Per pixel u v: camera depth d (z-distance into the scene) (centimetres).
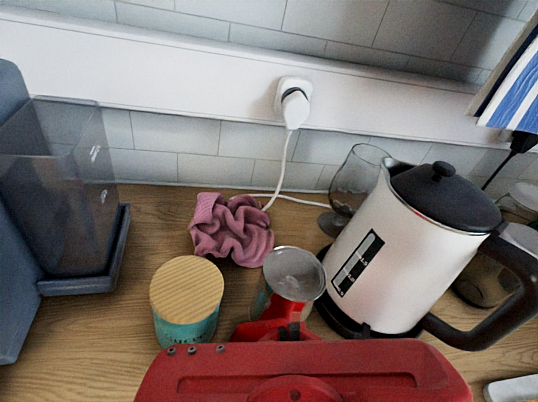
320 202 60.5
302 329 24.0
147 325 34.9
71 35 33.6
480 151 62.0
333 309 39.1
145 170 53.5
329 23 40.9
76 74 36.5
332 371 17.2
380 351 18.9
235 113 43.0
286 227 52.7
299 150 55.2
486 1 41.8
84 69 36.2
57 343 31.7
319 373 17.2
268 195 58.4
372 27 42.1
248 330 34.5
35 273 32.5
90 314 34.7
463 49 46.2
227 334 35.8
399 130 49.2
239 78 39.6
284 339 24.2
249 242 46.4
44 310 34.1
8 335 27.7
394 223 29.6
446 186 29.9
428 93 45.2
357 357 18.4
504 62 31.7
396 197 29.3
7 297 27.5
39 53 34.4
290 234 51.5
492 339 29.8
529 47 28.3
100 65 36.2
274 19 39.6
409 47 44.8
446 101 46.6
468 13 42.6
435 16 42.2
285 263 32.8
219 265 43.6
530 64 29.7
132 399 29.1
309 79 41.0
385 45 44.1
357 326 37.1
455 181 31.2
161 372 18.2
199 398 15.7
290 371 17.5
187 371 18.1
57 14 35.1
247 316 38.1
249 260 43.7
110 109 44.9
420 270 29.7
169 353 19.9
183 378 17.7
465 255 28.3
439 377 15.5
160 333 30.9
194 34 39.6
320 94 42.8
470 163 64.0
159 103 40.4
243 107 42.5
